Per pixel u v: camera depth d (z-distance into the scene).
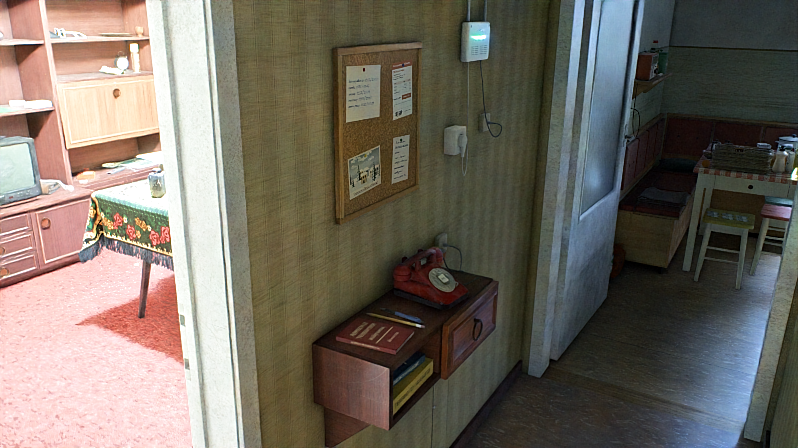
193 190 1.263
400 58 1.706
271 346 1.459
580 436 2.753
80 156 5.029
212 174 1.224
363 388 1.549
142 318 3.733
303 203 1.470
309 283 1.545
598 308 3.942
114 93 4.753
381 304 1.812
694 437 2.757
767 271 4.545
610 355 3.405
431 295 1.786
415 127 1.842
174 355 3.344
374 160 1.680
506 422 2.839
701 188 4.334
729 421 2.869
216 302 1.319
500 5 2.248
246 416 1.403
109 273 4.351
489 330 1.972
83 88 4.535
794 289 2.508
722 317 3.848
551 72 2.765
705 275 4.461
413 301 1.833
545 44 2.731
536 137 2.842
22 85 4.532
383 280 1.859
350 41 1.520
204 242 1.288
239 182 1.260
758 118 5.322
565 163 2.915
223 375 1.372
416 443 2.272
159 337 3.523
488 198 2.467
